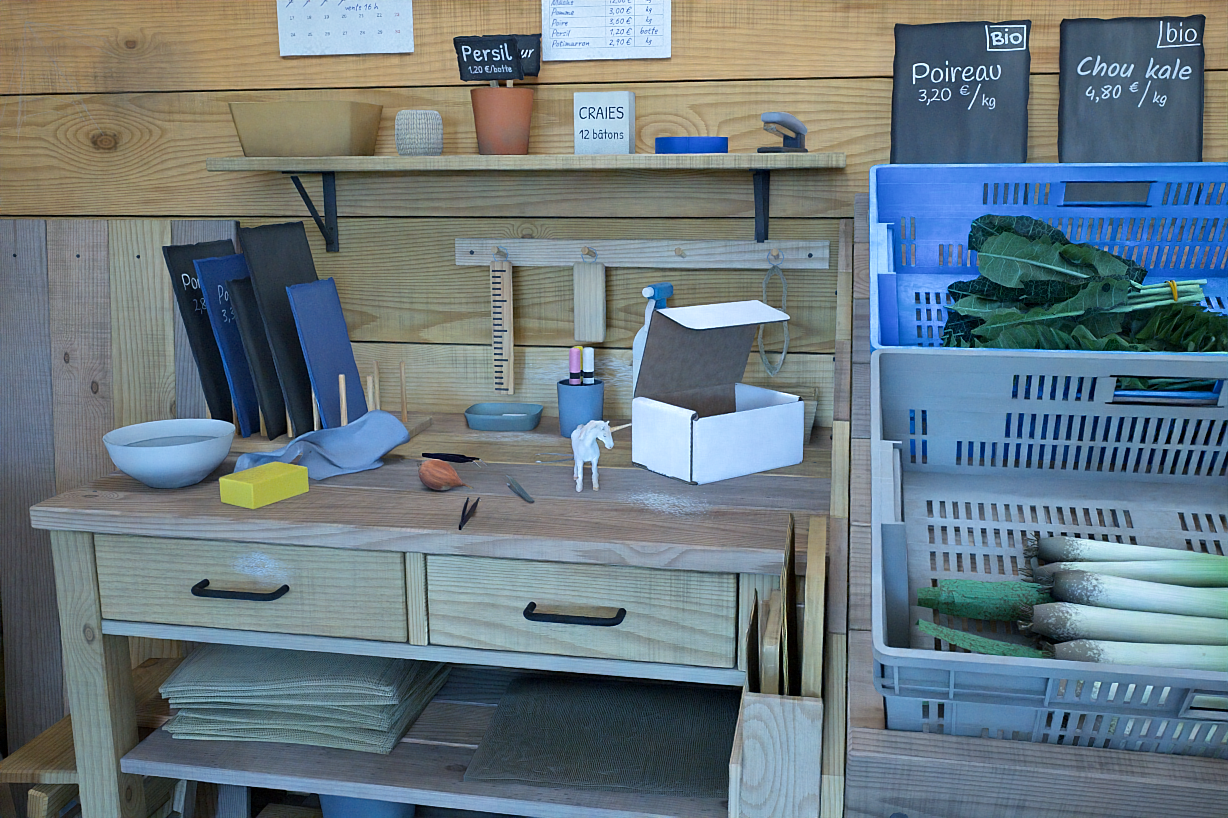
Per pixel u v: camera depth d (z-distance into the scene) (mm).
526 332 1927
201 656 1628
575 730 1571
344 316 1986
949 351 1178
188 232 1973
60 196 2045
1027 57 1669
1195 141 1618
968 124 1679
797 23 1740
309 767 1495
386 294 1963
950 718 962
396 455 1681
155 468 1464
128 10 1947
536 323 1921
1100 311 1311
